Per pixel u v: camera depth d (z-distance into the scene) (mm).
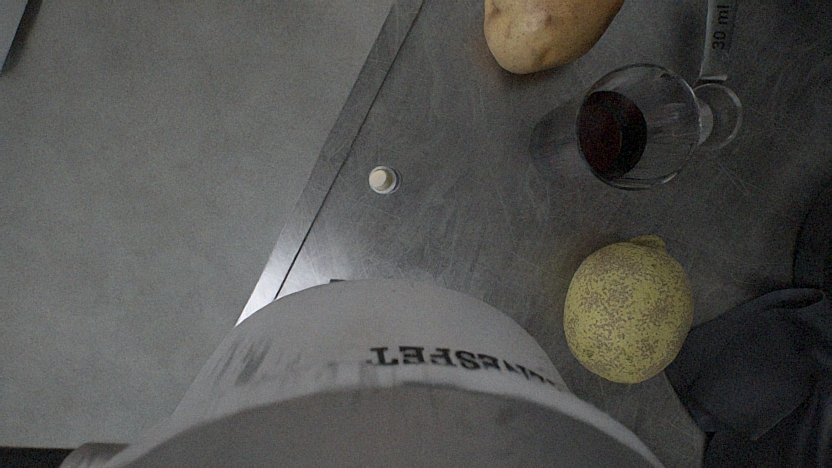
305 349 67
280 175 1220
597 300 269
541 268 326
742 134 311
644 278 261
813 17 300
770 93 307
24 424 1331
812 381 317
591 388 337
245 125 1204
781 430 323
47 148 1224
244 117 1202
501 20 255
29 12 1179
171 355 1293
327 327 72
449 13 305
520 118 313
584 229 322
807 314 295
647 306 256
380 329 71
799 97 307
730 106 289
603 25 254
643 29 303
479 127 314
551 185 318
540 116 312
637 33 304
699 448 341
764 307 324
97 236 1253
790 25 301
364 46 1171
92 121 1212
